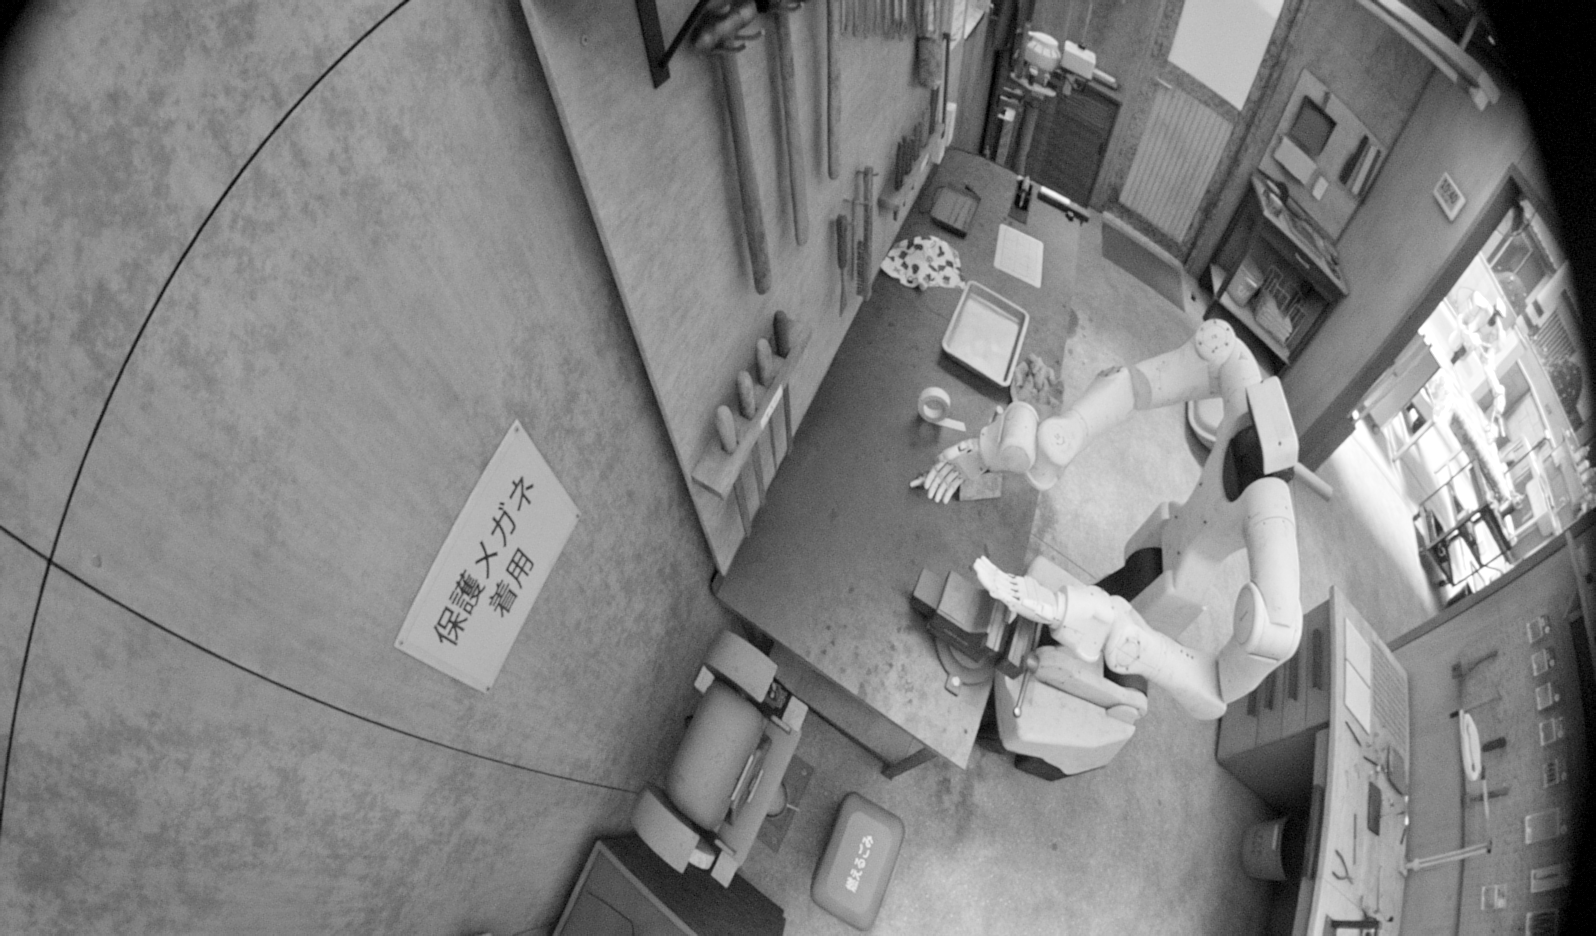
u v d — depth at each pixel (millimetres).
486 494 414
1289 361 1732
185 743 175
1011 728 1352
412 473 331
